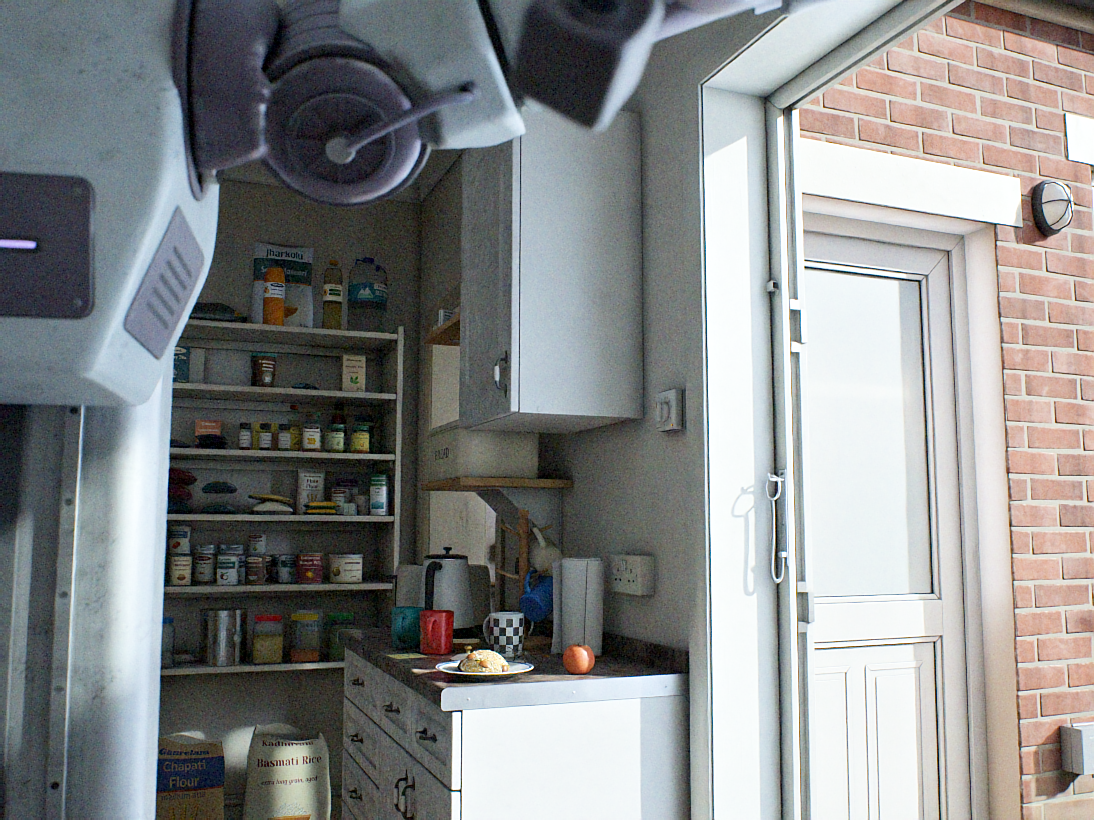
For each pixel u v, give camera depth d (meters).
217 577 3.601
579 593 2.250
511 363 2.121
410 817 2.011
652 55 2.265
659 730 1.938
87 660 0.635
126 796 0.638
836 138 2.642
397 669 2.115
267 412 3.977
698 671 1.923
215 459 3.850
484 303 2.318
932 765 2.736
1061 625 2.758
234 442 3.917
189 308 0.636
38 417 0.646
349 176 0.551
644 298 2.250
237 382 3.945
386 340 3.928
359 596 4.036
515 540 2.986
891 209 2.708
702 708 1.909
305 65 0.512
